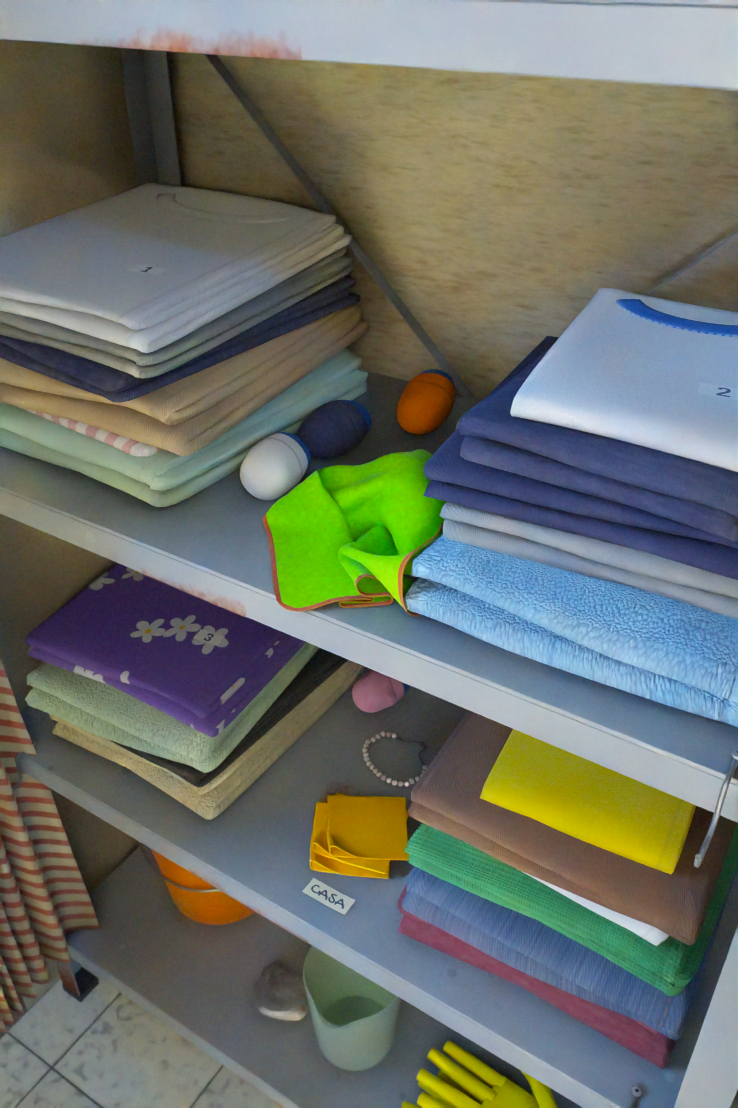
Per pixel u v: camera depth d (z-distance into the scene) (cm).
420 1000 84.1
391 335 102.6
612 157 81.1
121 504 79.3
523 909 77.9
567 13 39.2
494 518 61.8
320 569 69.9
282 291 82.7
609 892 72.2
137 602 104.5
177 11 49.5
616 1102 75.1
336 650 67.3
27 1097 126.2
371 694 110.3
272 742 105.7
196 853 95.7
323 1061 116.0
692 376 59.5
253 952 128.4
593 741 57.8
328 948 89.0
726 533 53.5
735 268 79.8
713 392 57.6
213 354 80.2
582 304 88.9
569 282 88.6
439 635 64.2
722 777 53.6
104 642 99.1
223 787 100.0
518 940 76.9
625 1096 75.5
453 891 80.5
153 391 75.7
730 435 53.9
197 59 99.6
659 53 38.0
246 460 78.2
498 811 77.5
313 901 90.9
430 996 82.8
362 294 102.2
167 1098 126.0
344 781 103.7
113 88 100.8
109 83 100.2
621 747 56.8
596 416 56.0
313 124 95.6
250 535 75.1
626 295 70.1
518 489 59.8
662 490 54.5
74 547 116.6
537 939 76.8
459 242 92.9
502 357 96.3
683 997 72.8
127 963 127.2
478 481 60.8
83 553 118.3
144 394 75.1
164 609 103.4
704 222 79.5
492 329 95.4
